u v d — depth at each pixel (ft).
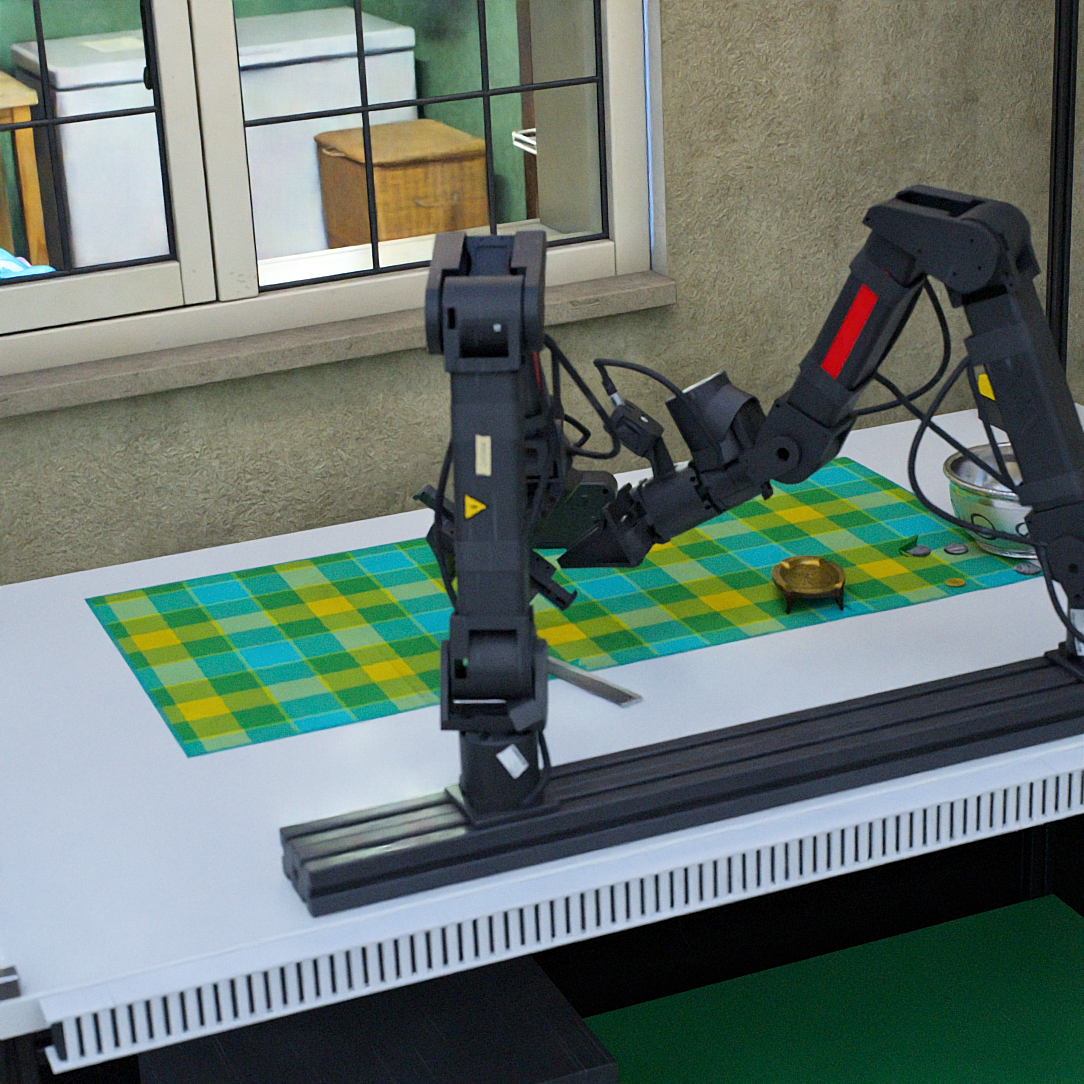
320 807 6.349
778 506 8.341
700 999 9.389
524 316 5.755
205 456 8.395
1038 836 9.903
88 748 6.764
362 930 5.749
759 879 6.105
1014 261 6.319
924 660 7.053
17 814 6.397
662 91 8.703
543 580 7.040
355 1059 7.826
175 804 6.407
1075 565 6.437
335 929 5.759
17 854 6.182
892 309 6.528
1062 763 6.400
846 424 6.815
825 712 6.442
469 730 5.908
